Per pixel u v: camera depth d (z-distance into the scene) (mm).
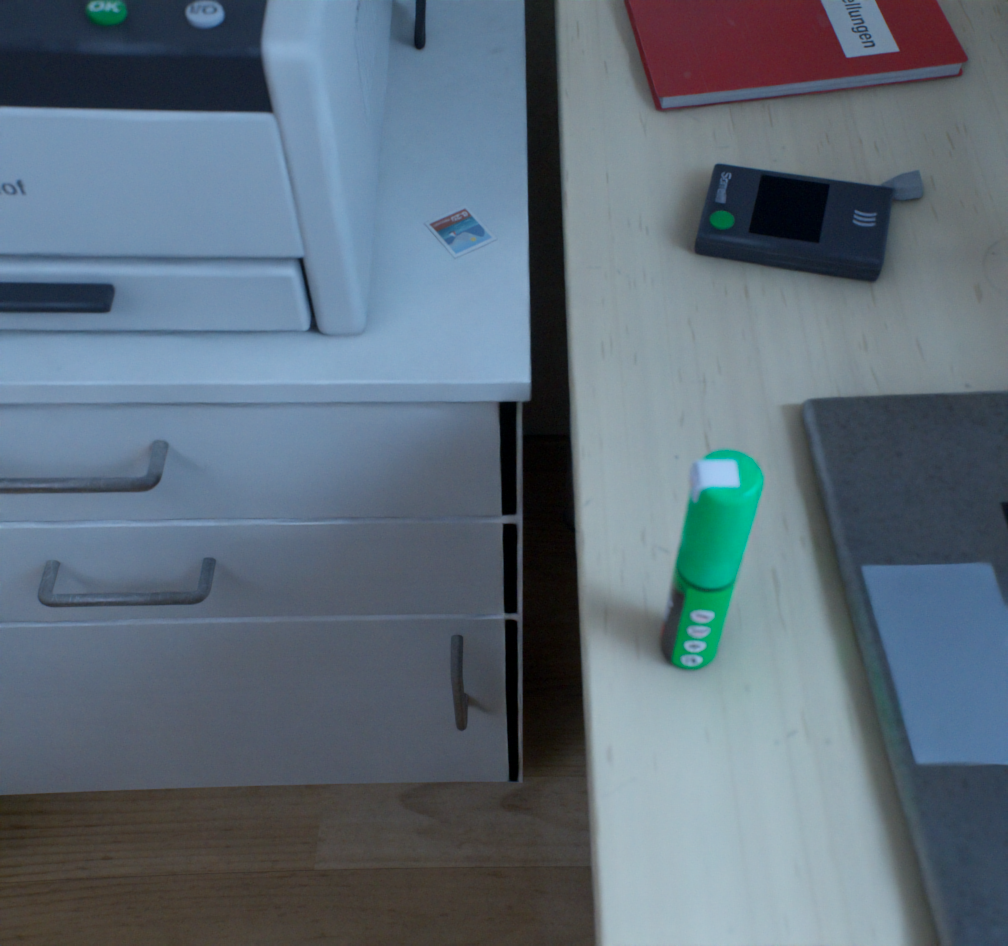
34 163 605
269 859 1252
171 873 1246
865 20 842
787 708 549
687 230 740
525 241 765
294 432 749
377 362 704
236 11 570
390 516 828
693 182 766
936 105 806
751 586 587
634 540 604
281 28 559
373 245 763
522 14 909
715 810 521
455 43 889
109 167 606
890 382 665
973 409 634
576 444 642
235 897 1231
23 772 1188
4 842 1270
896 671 544
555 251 1245
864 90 817
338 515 827
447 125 834
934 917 488
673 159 780
